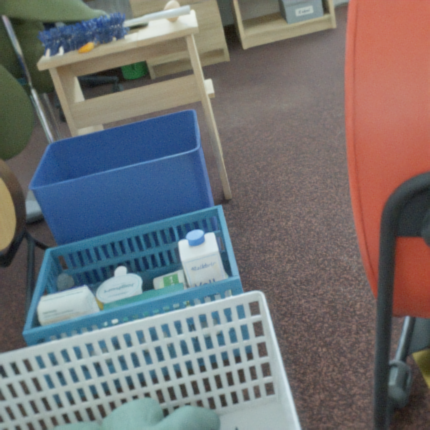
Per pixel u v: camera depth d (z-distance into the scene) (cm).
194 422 97.0
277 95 252.8
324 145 200.0
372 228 75.4
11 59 166.4
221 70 302.8
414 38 68.7
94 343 99.9
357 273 136.7
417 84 68.3
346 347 117.2
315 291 134.2
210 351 102.9
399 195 68.4
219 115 246.2
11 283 164.4
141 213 144.9
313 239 152.5
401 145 69.9
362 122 71.3
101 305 135.6
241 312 116.4
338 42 303.1
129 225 146.0
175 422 92.1
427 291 79.8
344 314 125.6
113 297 125.8
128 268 151.4
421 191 67.2
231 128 230.8
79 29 159.4
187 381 104.7
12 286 162.9
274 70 284.3
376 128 70.7
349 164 72.8
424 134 68.6
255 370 116.9
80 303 114.9
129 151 167.7
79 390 118.8
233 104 254.4
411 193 67.6
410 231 71.6
